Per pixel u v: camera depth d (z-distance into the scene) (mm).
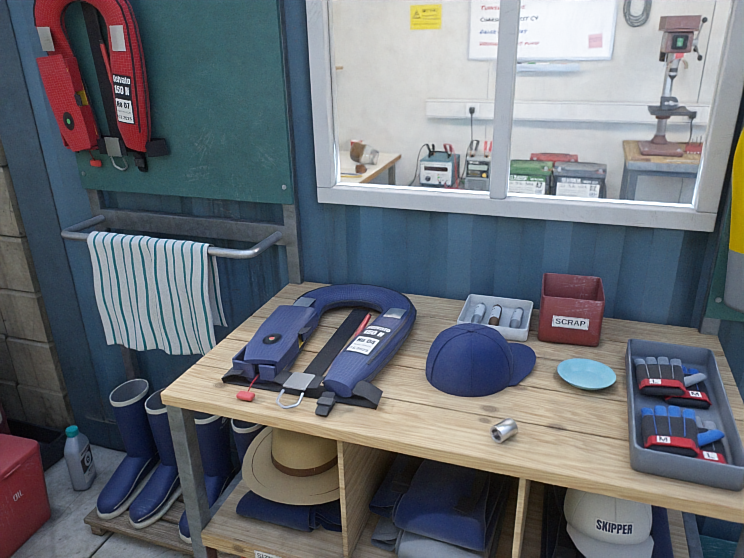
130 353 2132
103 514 1978
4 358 2405
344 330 1494
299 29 1539
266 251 1848
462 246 1598
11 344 2347
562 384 1258
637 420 1133
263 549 1348
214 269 1673
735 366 1492
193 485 1353
